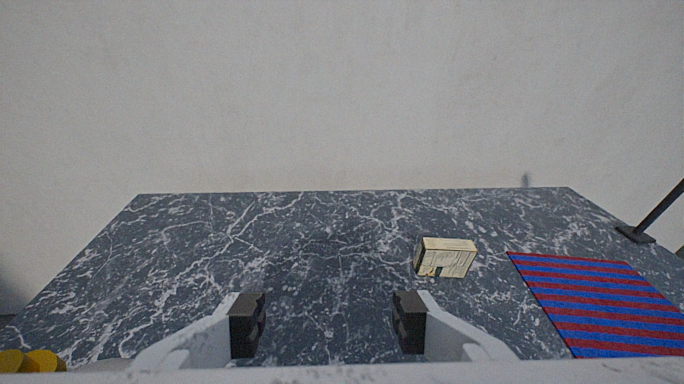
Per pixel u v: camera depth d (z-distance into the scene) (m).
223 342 0.086
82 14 0.630
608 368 0.057
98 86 0.722
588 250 0.638
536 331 0.454
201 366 0.079
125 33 0.661
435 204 0.770
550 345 0.434
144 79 0.725
